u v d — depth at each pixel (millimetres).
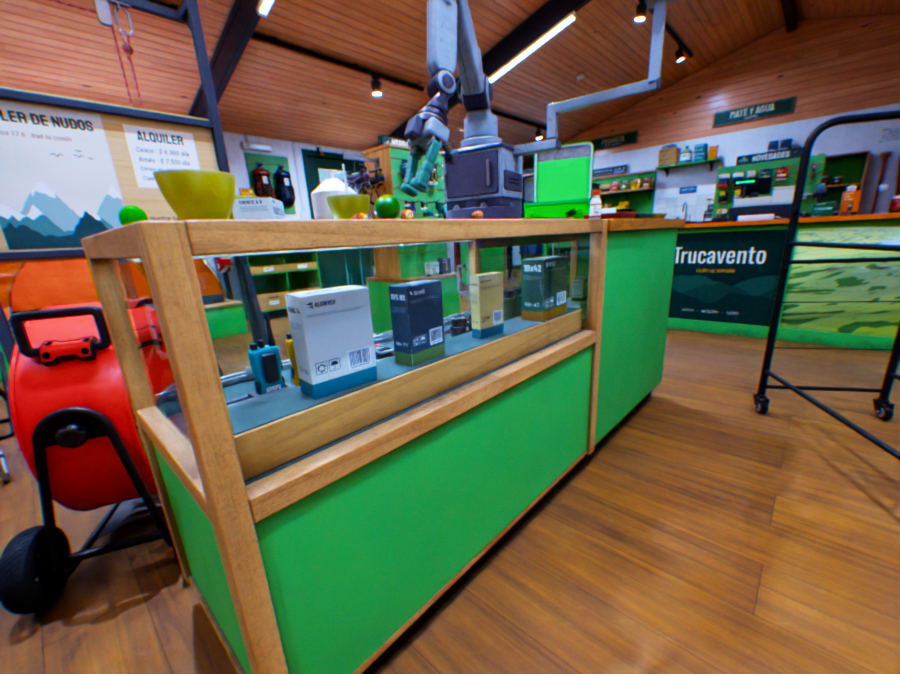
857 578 988
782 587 974
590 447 1431
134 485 1106
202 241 436
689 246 3254
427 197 3233
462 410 833
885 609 907
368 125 5187
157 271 410
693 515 1231
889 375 1720
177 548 938
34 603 955
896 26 4617
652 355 1892
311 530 614
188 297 434
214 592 765
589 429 1413
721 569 1033
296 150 5168
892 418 1759
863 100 4920
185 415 473
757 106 5577
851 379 2205
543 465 1192
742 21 4908
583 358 1289
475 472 927
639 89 929
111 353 1029
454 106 4802
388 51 3886
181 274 426
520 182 1198
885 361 2452
